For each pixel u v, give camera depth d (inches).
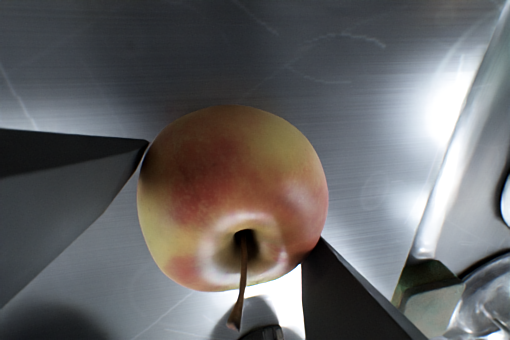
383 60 3.93
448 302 10.04
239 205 2.16
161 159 2.26
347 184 4.96
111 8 3.05
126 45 3.25
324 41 3.65
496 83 7.17
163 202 2.17
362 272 6.37
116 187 2.21
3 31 2.99
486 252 11.07
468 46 4.07
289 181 2.27
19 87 3.27
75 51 3.19
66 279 4.84
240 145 2.19
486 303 12.26
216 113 2.48
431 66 4.12
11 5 2.90
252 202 2.18
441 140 4.86
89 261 4.74
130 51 3.29
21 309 4.98
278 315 6.60
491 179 8.98
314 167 2.57
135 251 4.82
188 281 2.52
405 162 4.96
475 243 10.62
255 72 3.68
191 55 3.43
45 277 4.73
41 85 3.30
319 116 4.18
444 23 3.83
